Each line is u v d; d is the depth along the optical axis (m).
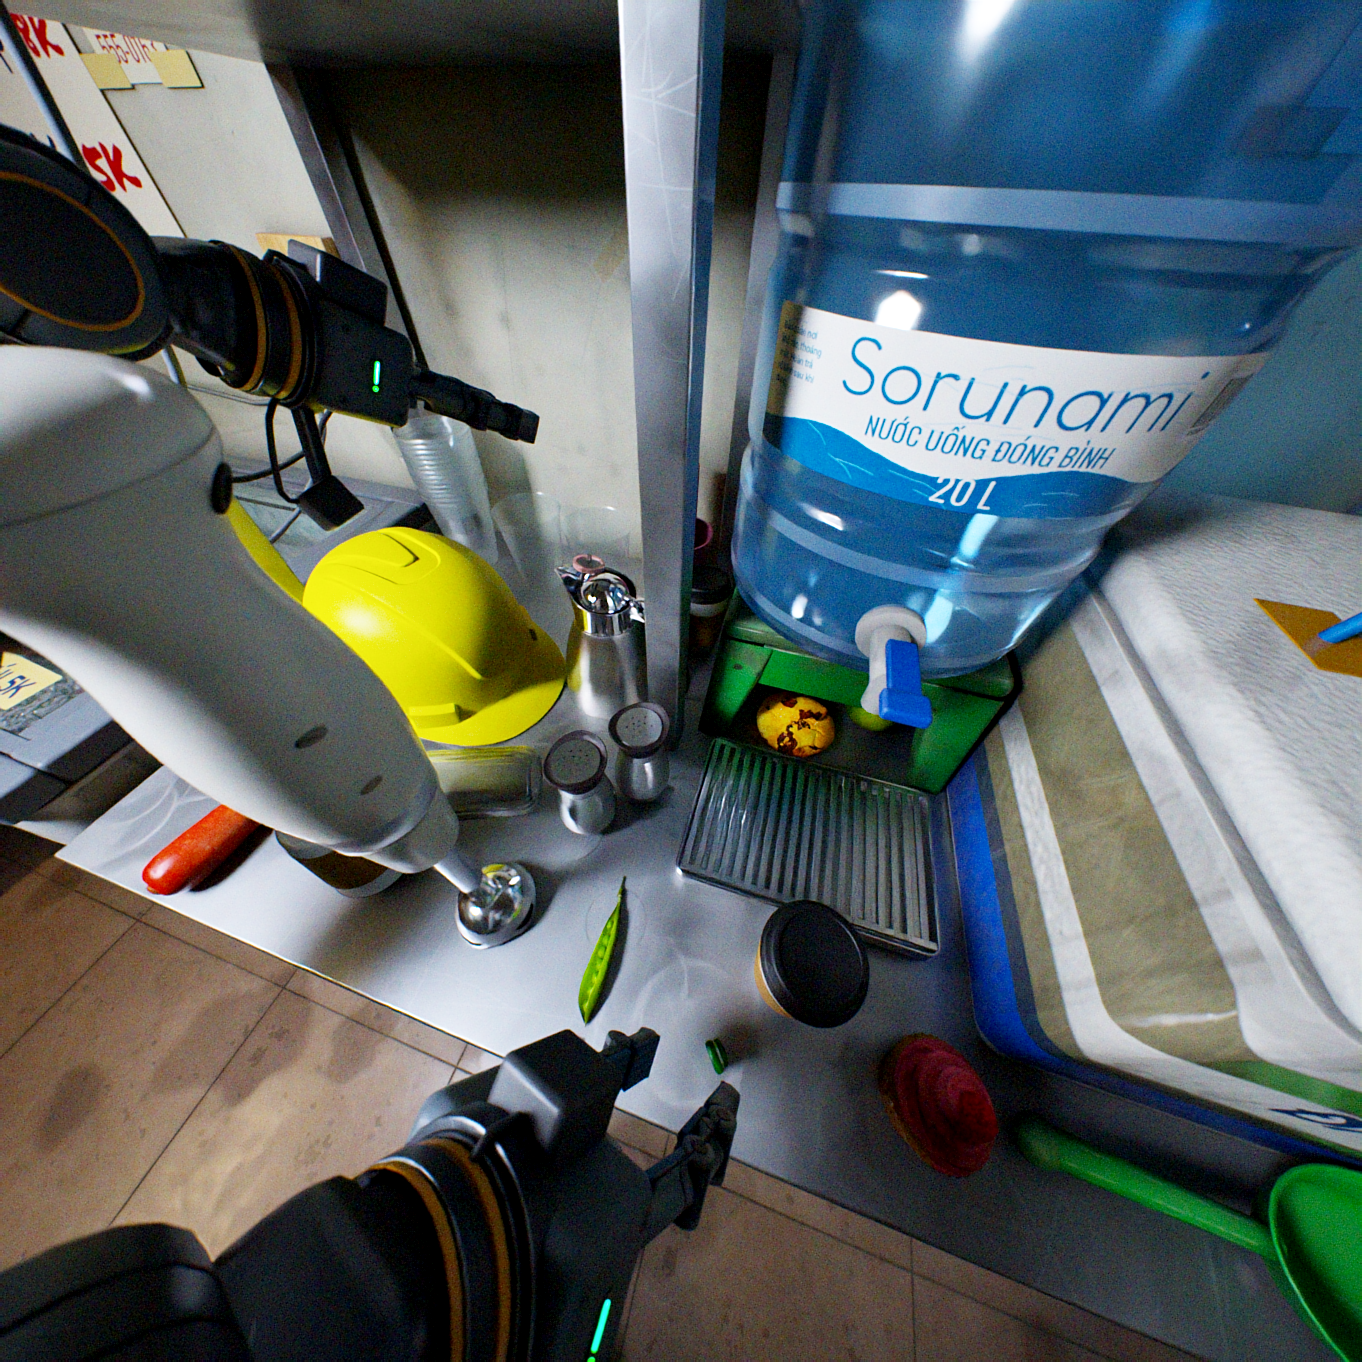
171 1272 0.082
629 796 0.411
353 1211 0.106
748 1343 0.677
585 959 0.341
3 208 0.138
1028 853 0.306
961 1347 0.680
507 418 0.329
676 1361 0.664
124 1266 0.079
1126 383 0.177
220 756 0.127
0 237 0.140
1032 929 0.285
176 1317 0.076
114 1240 0.082
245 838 0.384
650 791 0.402
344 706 0.148
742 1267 0.726
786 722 0.466
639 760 0.368
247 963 0.983
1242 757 0.191
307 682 0.136
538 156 0.405
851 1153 0.276
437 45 0.316
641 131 0.155
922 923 0.344
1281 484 0.418
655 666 0.373
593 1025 0.315
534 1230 0.117
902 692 0.231
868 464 0.230
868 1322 0.693
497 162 0.416
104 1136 0.798
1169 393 0.182
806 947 0.261
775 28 0.258
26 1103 0.822
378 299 0.247
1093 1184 0.258
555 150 0.399
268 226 0.515
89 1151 0.785
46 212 0.145
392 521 0.651
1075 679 0.302
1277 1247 0.226
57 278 0.151
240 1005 0.933
